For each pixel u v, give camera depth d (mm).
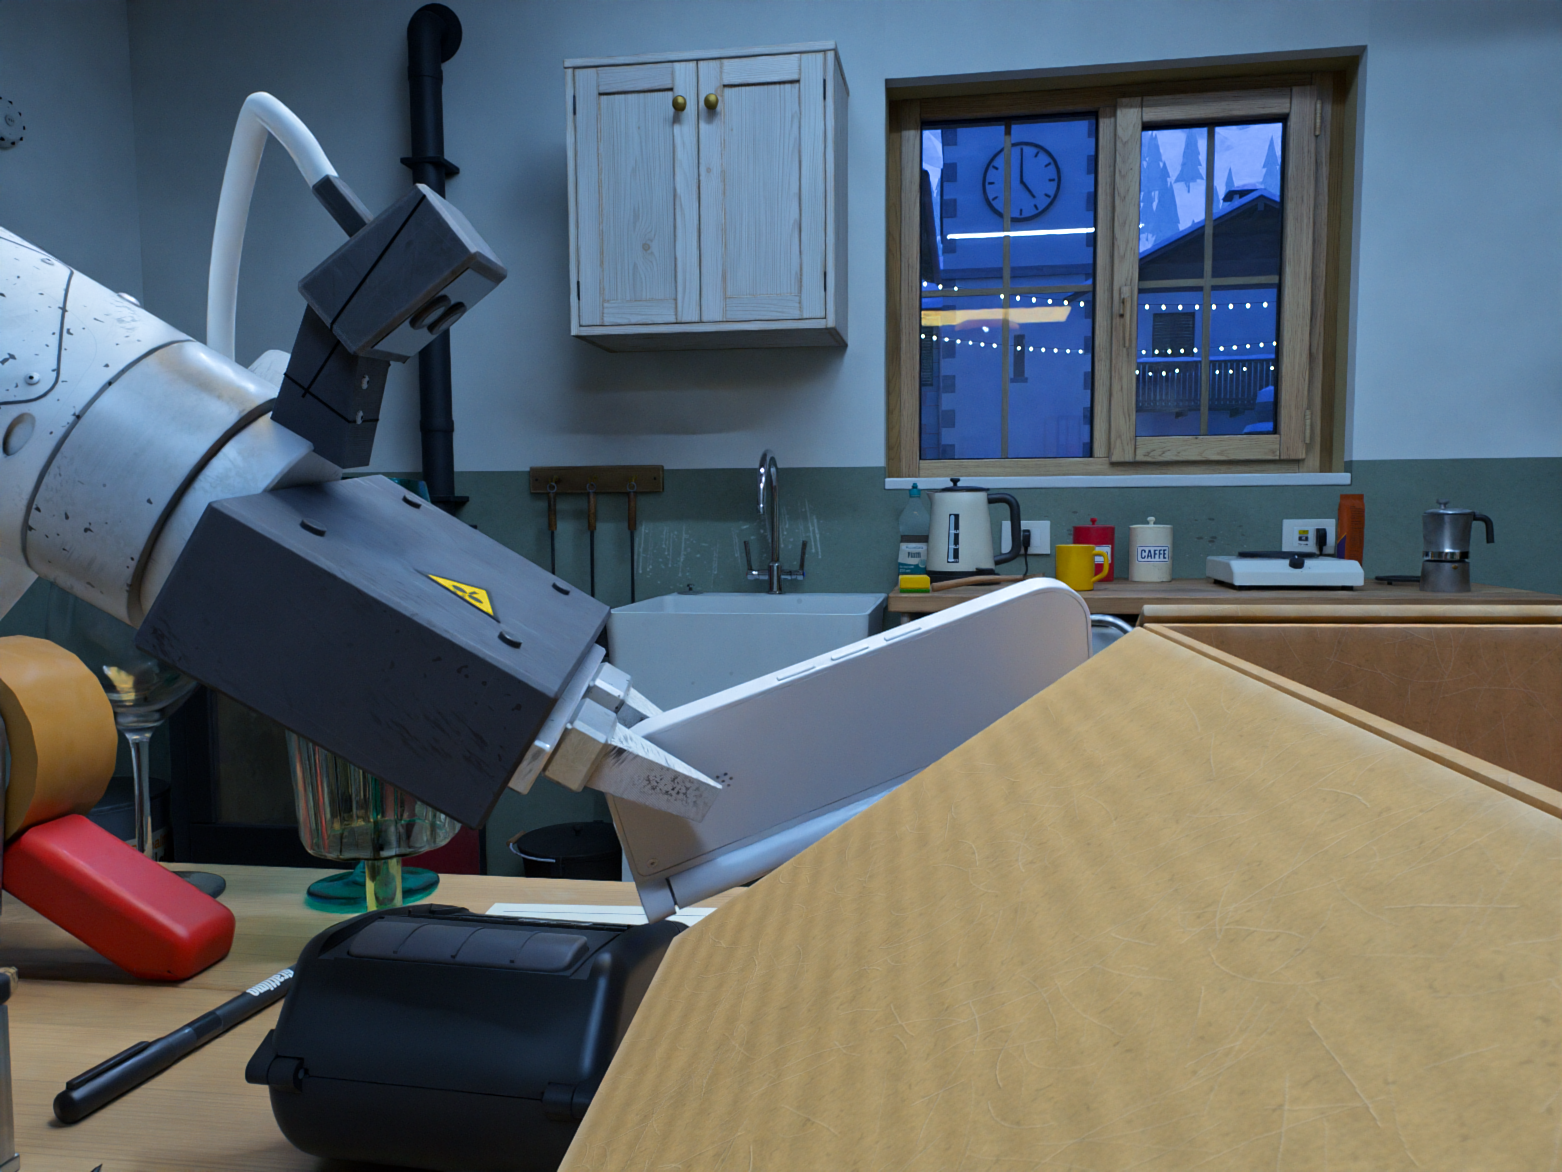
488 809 271
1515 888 98
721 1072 181
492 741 268
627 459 2974
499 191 2973
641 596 2997
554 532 3020
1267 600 2183
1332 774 139
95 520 280
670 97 2599
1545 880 97
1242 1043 103
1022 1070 123
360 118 3017
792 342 2796
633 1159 171
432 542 332
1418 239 2644
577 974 354
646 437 2962
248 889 669
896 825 249
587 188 2637
